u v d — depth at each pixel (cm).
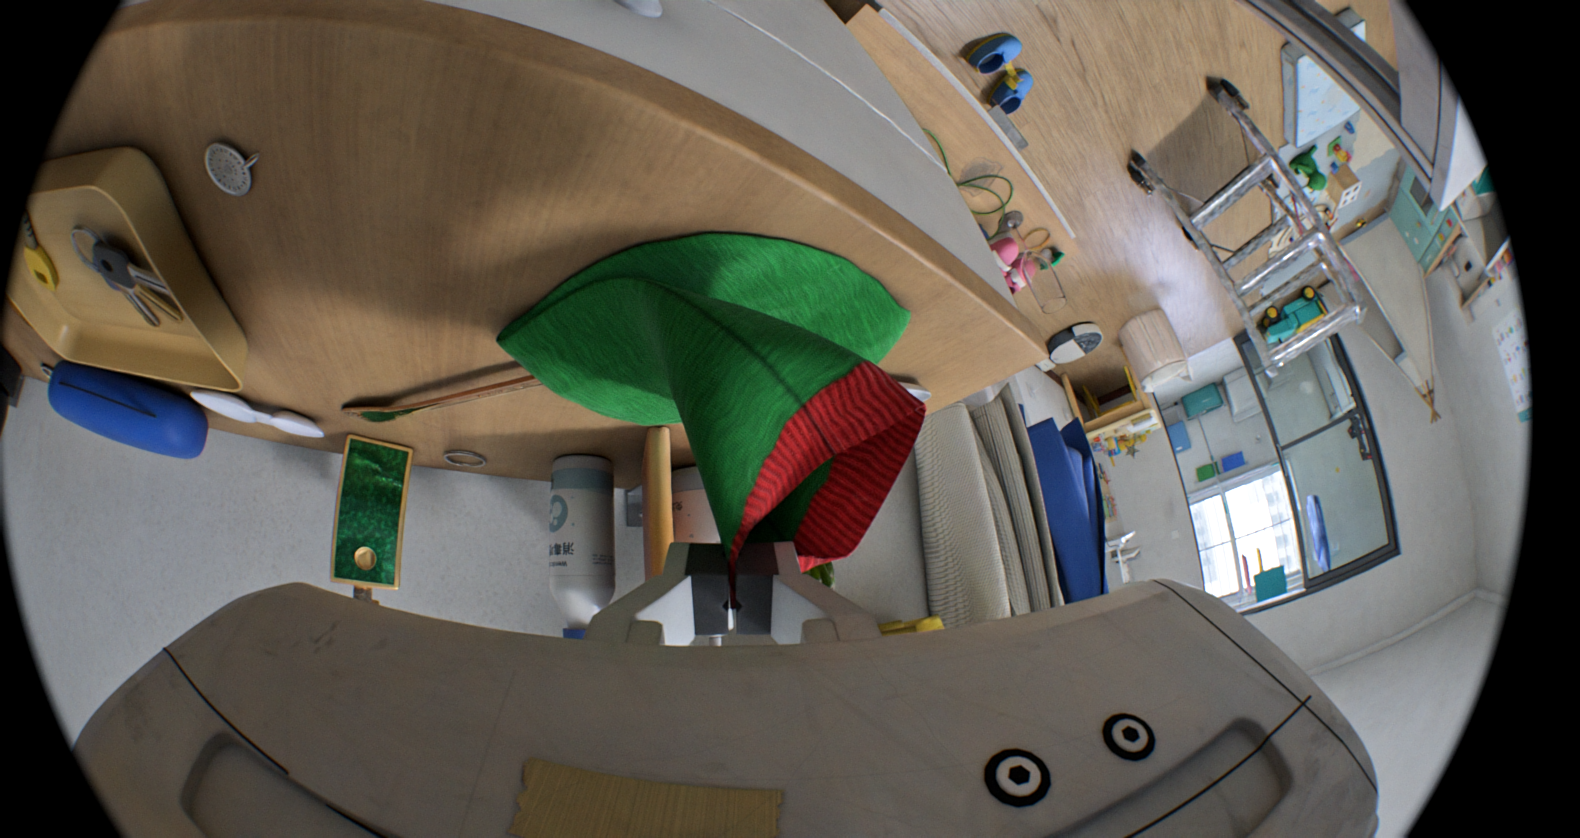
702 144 8.4
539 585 29.5
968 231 20.7
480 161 7.6
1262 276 69.6
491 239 9.8
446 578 25.4
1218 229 117.0
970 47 72.0
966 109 51.3
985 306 15.3
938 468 55.4
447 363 14.9
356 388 15.1
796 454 10.8
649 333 12.1
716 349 9.7
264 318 9.3
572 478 25.3
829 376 10.2
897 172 17.0
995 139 56.1
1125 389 286.3
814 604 7.9
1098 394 300.1
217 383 8.8
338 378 14.1
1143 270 150.0
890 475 10.9
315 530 20.1
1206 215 80.1
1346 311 45.8
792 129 12.0
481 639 5.2
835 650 5.7
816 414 10.7
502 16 6.4
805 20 24.4
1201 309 179.5
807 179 9.9
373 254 9.0
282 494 19.0
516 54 5.7
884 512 56.7
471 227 9.3
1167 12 46.4
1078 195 114.0
